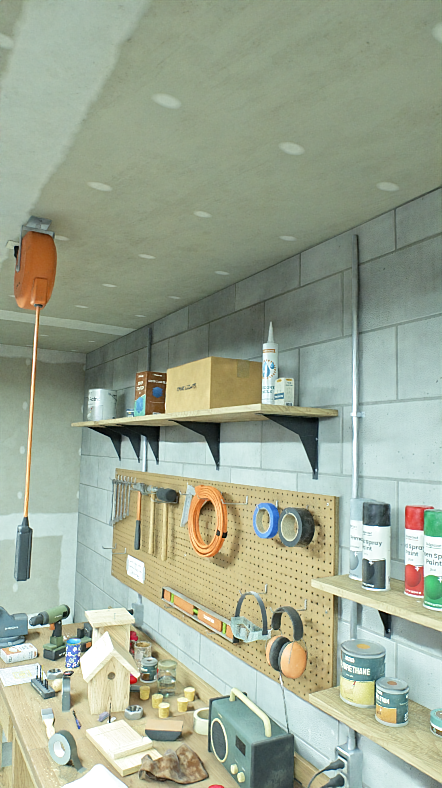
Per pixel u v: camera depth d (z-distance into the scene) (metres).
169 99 1.009
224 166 1.251
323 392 1.631
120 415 3.159
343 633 1.480
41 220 1.567
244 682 1.871
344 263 1.591
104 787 1.478
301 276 1.765
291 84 0.956
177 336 2.559
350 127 1.081
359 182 1.305
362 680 1.226
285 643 1.550
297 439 1.721
